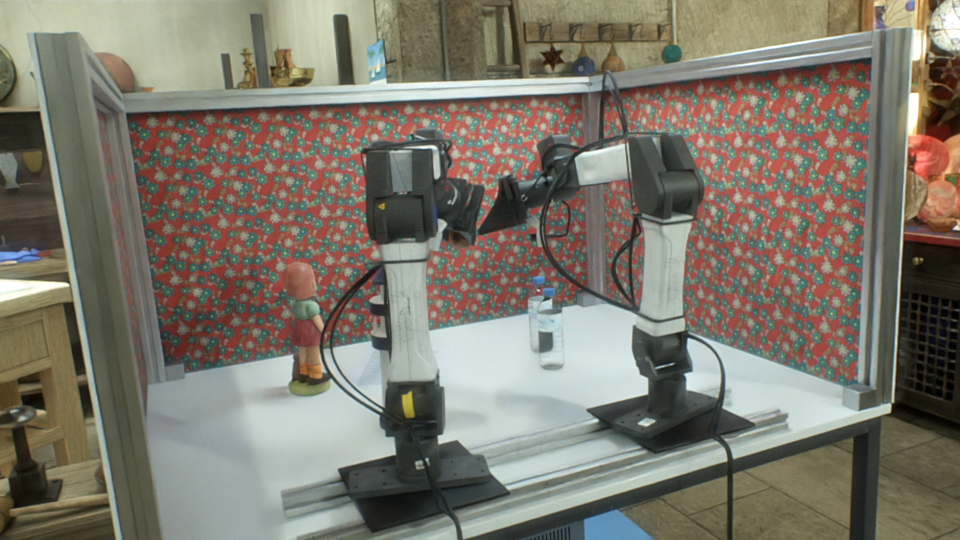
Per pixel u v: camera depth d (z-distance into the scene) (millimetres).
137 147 1605
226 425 1389
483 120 1924
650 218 1135
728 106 1572
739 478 2817
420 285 1002
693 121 1681
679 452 1136
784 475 2818
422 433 1016
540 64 3369
